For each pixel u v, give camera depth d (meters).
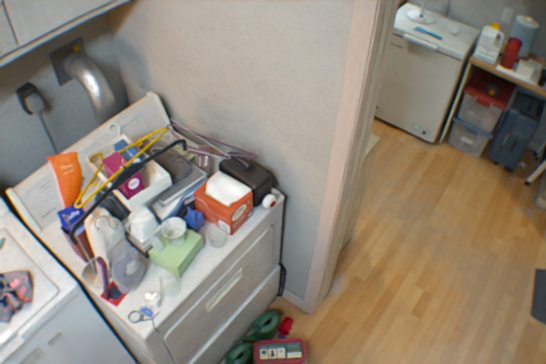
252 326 2.196
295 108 1.384
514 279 2.378
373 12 0.988
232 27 1.333
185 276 1.376
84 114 1.899
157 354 1.372
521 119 2.671
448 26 2.819
